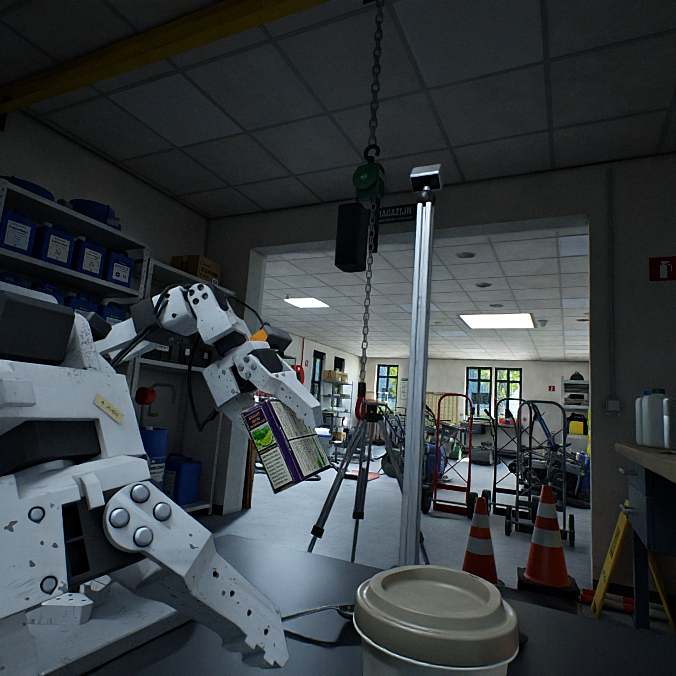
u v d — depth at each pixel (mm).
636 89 2461
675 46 2176
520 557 3416
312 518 4133
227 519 3879
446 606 271
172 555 158
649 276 2934
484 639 233
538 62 2323
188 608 176
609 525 2806
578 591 2366
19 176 3052
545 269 5381
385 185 3683
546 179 3303
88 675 358
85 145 3426
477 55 2308
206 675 368
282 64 2466
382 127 2938
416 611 243
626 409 2867
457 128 2895
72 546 154
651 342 2870
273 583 567
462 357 13550
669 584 2642
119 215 3724
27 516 142
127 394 198
